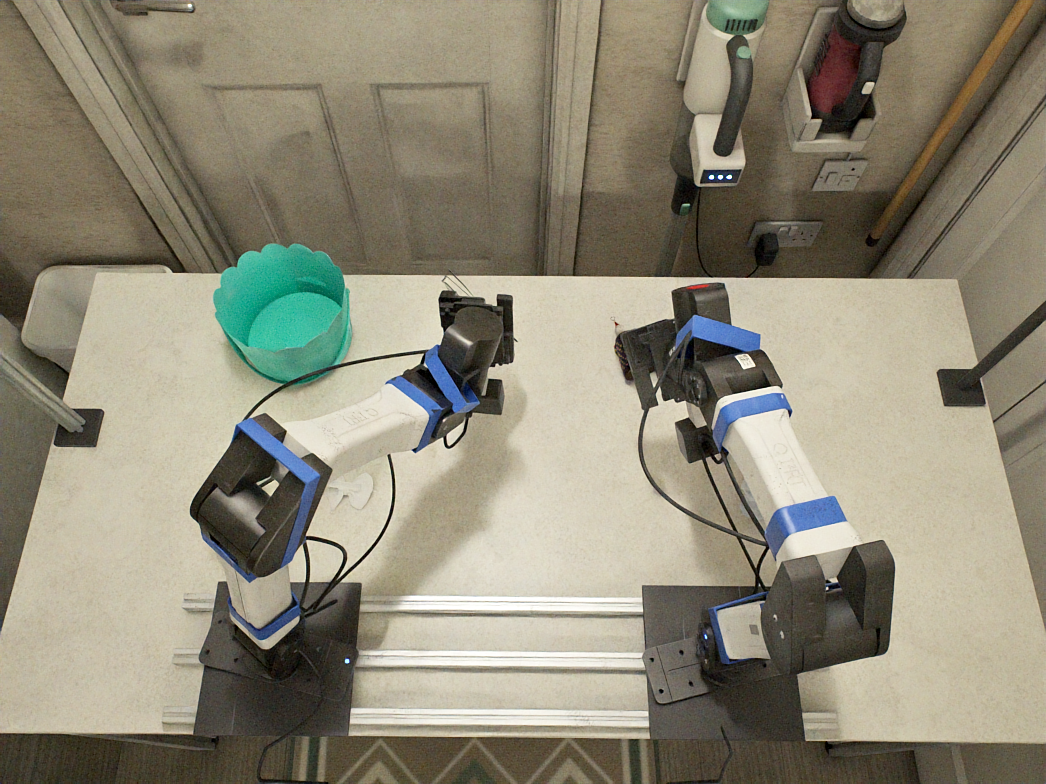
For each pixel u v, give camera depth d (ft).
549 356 4.283
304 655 3.367
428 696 3.589
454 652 3.600
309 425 2.608
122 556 3.846
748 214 5.802
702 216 5.816
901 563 3.832
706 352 2.828
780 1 4.236
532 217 6.213
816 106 4.489
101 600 3.761
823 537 2.281
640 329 3.258
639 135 5.087
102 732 3.532
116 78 4.734
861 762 5.887
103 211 5.688
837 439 4.090
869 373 4.242
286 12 4.561
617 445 4.077
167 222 5.721
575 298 4.430
